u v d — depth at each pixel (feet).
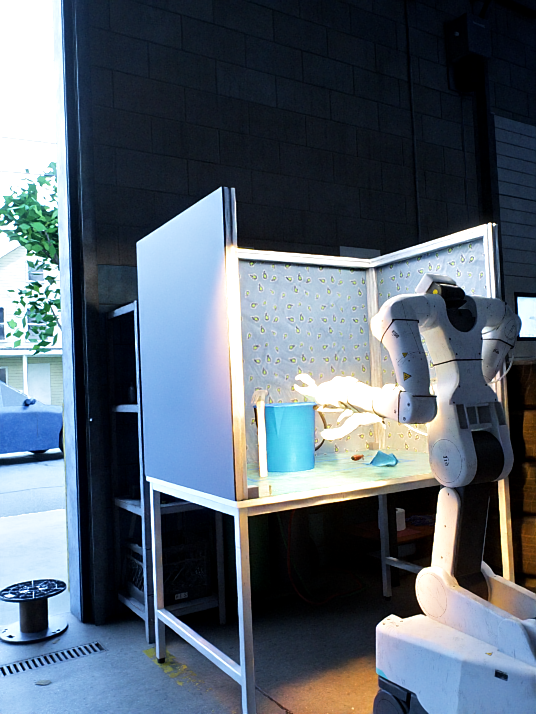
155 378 8.139
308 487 6.961
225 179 11.848
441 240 9.218
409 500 13.831
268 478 7.777
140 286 8.565
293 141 12.726
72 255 10.225
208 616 10.045
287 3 12.846
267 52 12.516
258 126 12.304
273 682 7.709
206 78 11.756
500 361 6.691
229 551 10.400
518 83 16.708
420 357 5.685
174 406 7.606
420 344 5.773
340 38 13.538
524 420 8.660
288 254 9.774
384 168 13.998
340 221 13.252
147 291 8.334
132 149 10.913
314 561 11.409
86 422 10.109
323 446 10.062
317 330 10.130
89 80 10.562
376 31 14.107
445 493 6.243
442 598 6.150
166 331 7.783
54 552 14.596
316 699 7.246
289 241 12.540
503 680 5.139
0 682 8.039
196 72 11.652
